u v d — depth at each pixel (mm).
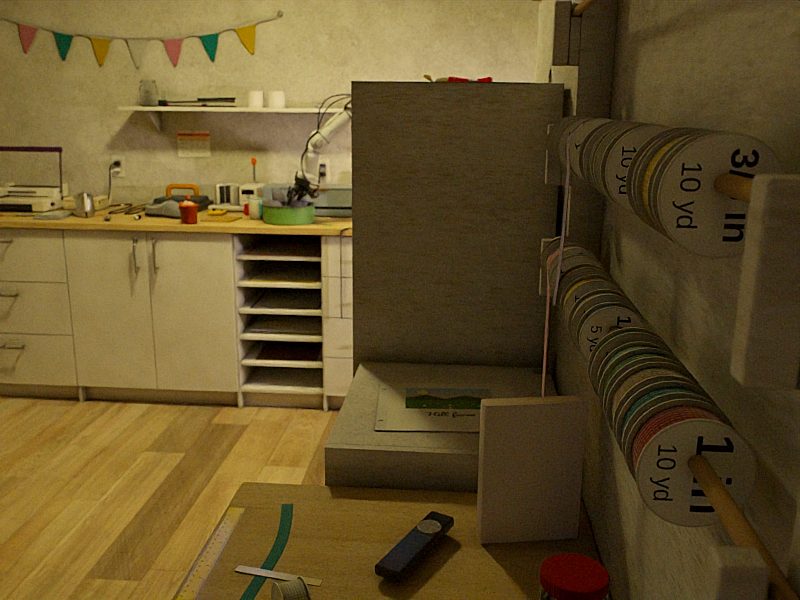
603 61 906
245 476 3091
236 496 1104
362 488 1131
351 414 1272
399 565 907
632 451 417
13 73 4161
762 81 444
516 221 1464
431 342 1535
